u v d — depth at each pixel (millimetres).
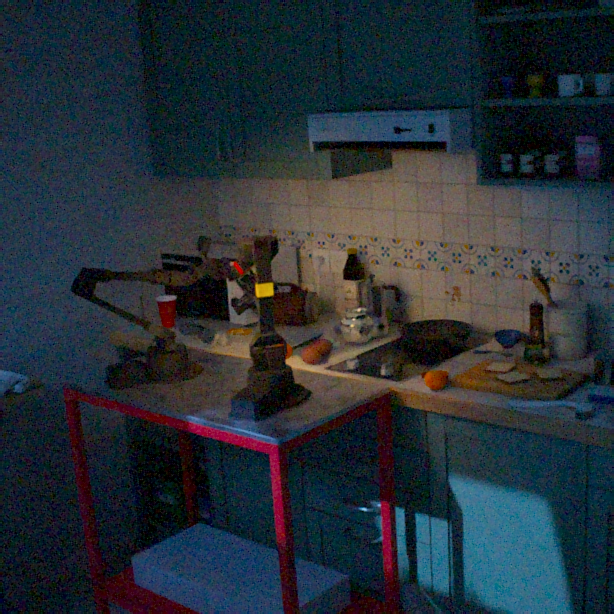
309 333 3428
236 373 3032
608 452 2446
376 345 3291
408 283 3495
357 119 2937
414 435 2860
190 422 2685
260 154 3399
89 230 3614
